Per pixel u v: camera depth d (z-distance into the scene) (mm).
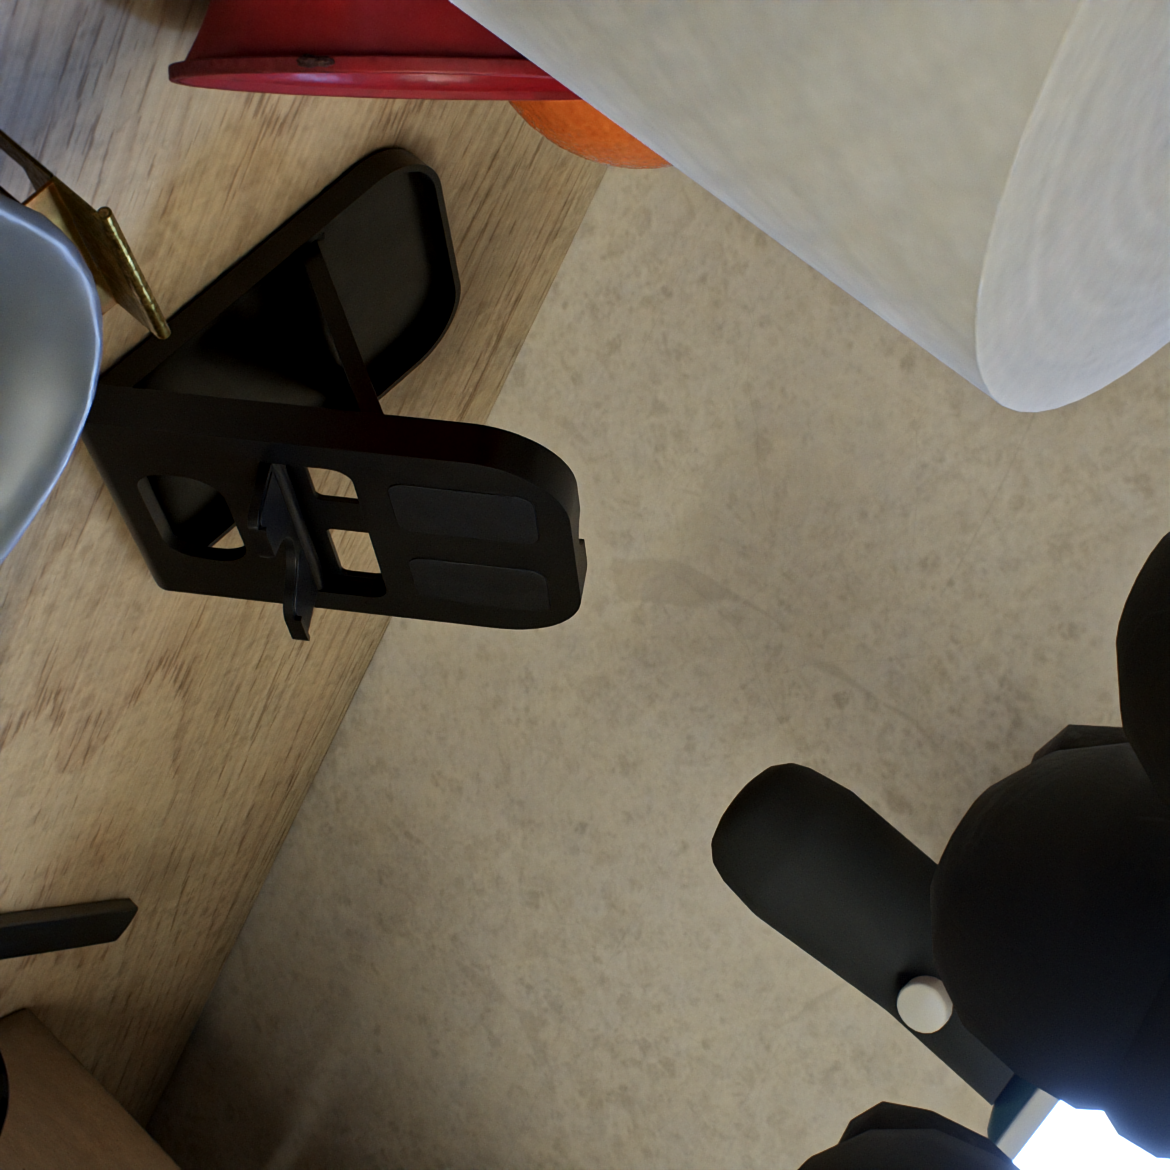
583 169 621
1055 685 591
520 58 393
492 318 636
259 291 532
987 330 209
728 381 628
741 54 203
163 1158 663
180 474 518
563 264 652
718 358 629
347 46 391
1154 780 74
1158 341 261
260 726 689
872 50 191
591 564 668
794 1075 664
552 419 665
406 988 746
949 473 596
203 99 478
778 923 553
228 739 678
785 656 636
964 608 601
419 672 715
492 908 718
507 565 534
